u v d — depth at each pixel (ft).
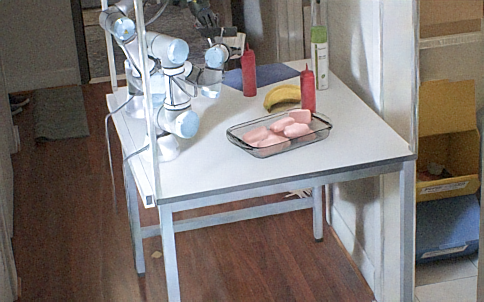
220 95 12.536
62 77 21.501
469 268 13.678
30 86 21.426
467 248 13.628
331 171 10.355
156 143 9.721
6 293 12.800
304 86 11.392
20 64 21.239
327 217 15.139
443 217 13.373
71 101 20.698
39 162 17.986
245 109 12.038
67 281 14.081
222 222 14.067
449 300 12.987
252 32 19.227
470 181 13.090
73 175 17.369
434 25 12.473
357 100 12.062
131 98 11.898
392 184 12.263
